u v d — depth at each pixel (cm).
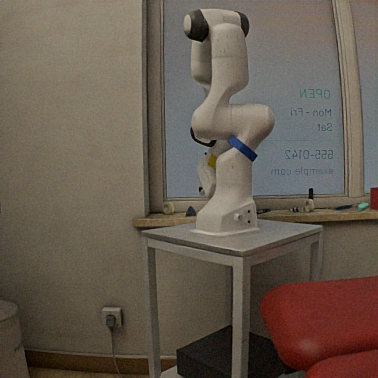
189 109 159.4
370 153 160.1
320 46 156.8
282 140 160.0
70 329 146.6
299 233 97.8
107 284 145.0
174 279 144.6
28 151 141.5
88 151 141.3
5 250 144.4
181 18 156.4
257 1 155.6
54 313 146.1
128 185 142.2
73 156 141.5
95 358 146.2
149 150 158.1
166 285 144.8
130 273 144.6
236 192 102.0
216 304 145.3
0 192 142.7
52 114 140.4
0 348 115.7
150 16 153.9
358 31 156.0
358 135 156.6
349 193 158.9
